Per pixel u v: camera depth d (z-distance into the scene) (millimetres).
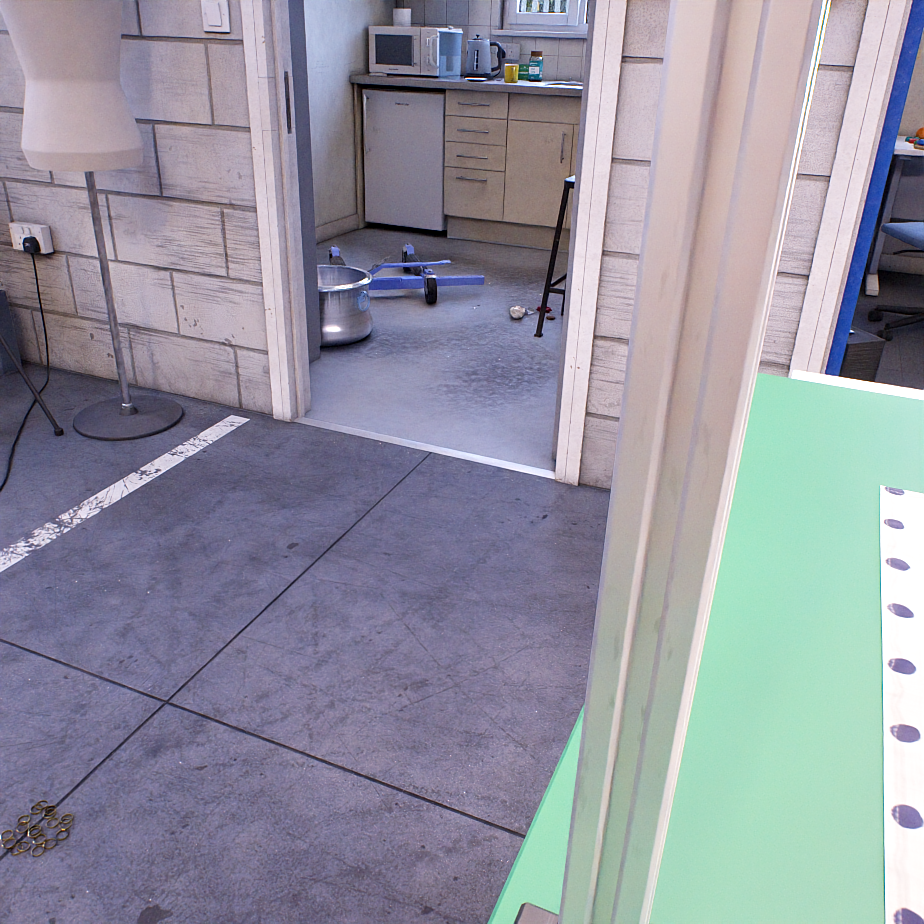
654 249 131
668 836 305
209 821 1387
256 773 1479
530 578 2031
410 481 2447
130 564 2033
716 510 145
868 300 4313
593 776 181
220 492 2357
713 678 382
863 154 1833
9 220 2933
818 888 289
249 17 2265
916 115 4532
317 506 2304
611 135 2023
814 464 578
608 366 2277
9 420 2735
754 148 120
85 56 2203
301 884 1290
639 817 181
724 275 129
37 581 1961
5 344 2503
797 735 352
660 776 174
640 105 1983
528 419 2863
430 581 2008
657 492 153
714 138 126
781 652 399
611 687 170
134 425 2690
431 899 1275
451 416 2867
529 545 2161
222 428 2728
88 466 2471
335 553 2102
